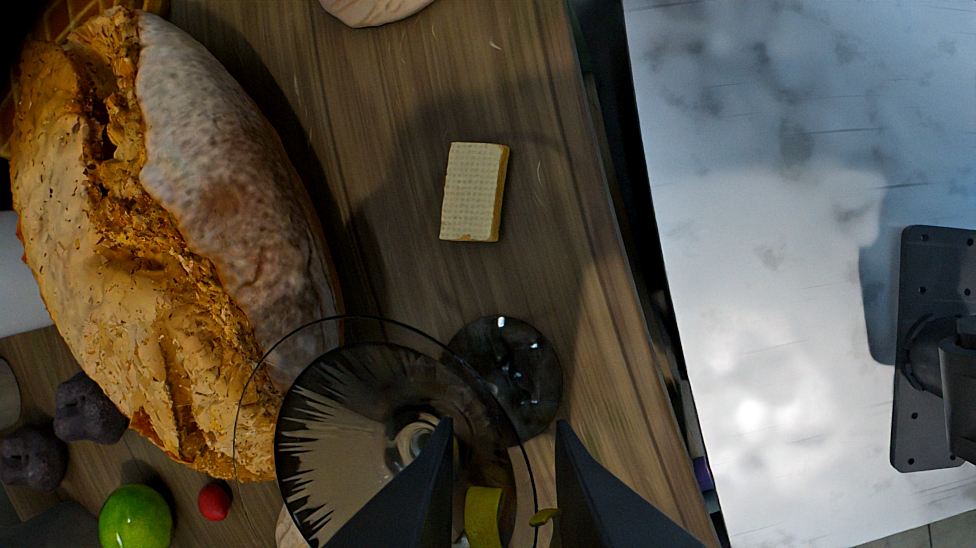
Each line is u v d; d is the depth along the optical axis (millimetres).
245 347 130
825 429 416
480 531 126
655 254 1045
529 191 224
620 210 888
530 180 222
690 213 328
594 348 265
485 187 204
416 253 214
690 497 312
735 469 406
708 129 309
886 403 424
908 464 439
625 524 112
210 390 128
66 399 115
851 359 402
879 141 344
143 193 85
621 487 125
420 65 177
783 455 414
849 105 328
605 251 248
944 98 344
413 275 217
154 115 79
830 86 319
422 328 229
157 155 85
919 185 365
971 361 276
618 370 273
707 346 366
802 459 420
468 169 198
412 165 196
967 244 383
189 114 91
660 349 1010
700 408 380
